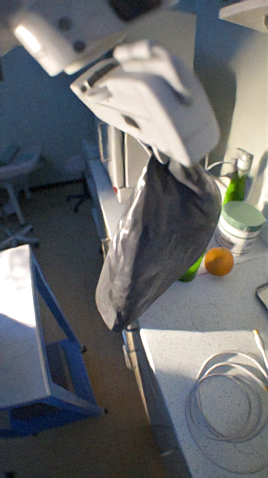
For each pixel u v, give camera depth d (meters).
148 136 0.168
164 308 0.415
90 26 0.096
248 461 0.198
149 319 0.397
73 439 0.725
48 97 1.828
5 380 0.276
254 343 0.344
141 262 0.314
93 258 1.611
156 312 0.409
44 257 1.619
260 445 0.212
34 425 0.616
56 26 0.094
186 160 0.142
